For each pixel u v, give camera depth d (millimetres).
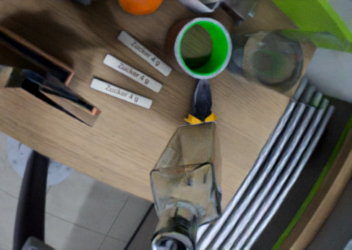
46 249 412
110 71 440
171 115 495
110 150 473
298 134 760
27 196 800
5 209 1291
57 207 1400
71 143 447
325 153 806
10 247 1343
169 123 497
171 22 452
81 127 446
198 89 482
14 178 1279
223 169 562
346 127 772
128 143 481
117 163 483
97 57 427
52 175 1304
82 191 1428
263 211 790
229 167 566
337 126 808
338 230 697
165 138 502
